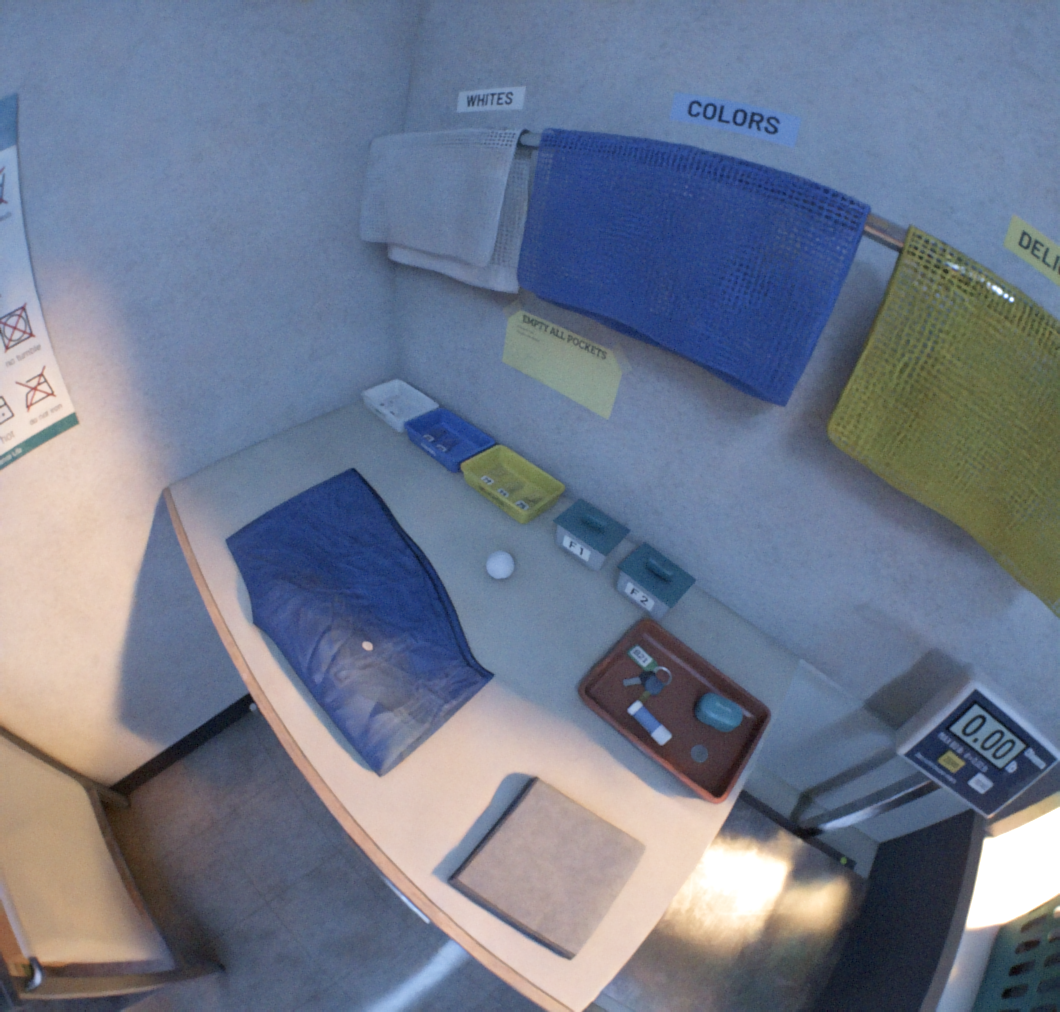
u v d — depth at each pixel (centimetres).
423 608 59.0
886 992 24.1
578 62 39.5
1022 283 21.5
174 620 81.6
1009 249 20.9
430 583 62.5
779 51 25.2
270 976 57.6
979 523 27.9
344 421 90.8
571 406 71.7
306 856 89.8
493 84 48.4
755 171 29.0
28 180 19.1
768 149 33.6
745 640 63.0
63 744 57.9
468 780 43.4
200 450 71.0
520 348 72.9
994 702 29.0
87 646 61.3
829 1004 31.0
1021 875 24.7
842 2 16.5
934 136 20.5
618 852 37.7
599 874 35.9
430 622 57.5
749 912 46.3
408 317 89.9
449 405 94.3
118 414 52.8
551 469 81.9
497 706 50.9
